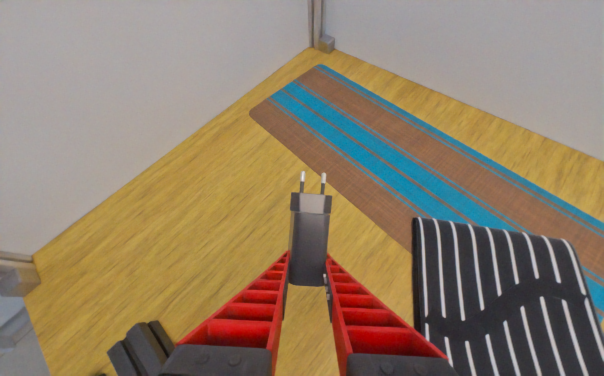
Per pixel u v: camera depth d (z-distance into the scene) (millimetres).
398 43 424
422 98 433
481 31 332
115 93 308
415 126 400
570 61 293
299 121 429
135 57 301
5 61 224
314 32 503
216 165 399
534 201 319
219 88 426
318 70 496
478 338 243
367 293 129
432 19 362
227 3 349
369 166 369
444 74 407
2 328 927
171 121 392
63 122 285
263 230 335
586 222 299
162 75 339
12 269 313
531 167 346
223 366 77
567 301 249
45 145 285
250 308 112
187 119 413
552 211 310
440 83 423
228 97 454
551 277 262
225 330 100
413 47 411
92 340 286
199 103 413
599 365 224
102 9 253
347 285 137
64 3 231
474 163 355
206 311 290
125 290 311
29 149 276
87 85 281
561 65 301
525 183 332
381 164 369
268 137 420
